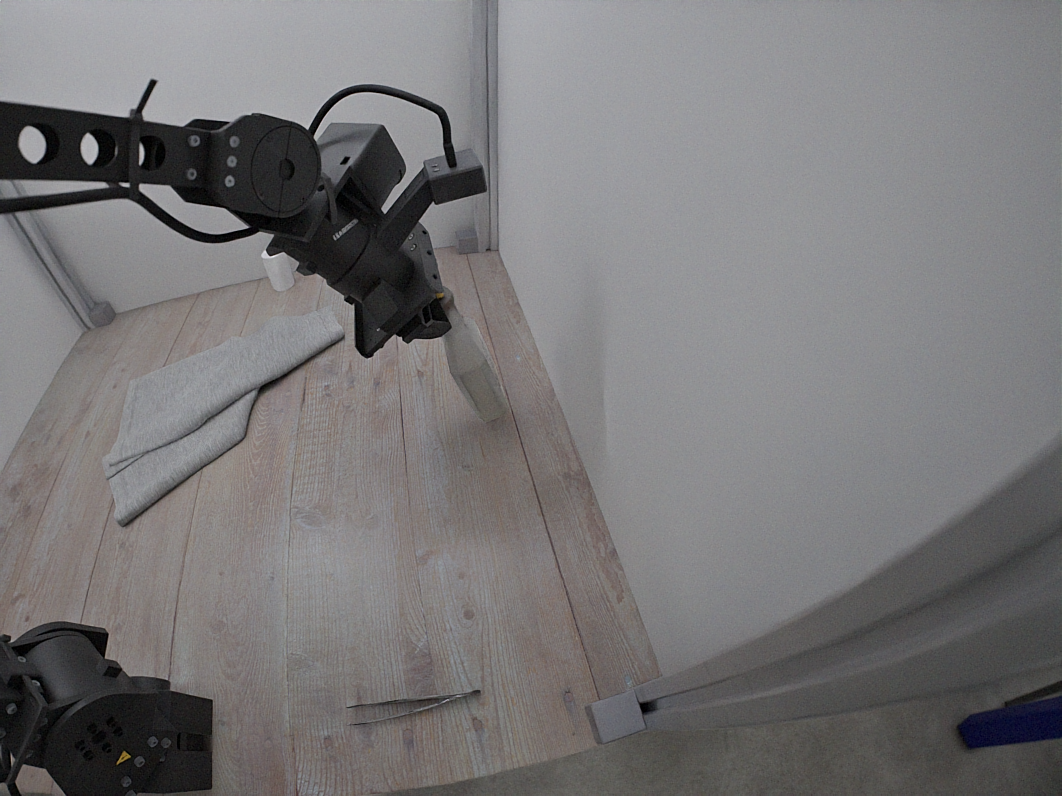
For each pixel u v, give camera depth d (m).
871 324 0.127
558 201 0.436
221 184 0.191
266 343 0.594
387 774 0.286
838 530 0.152
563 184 0.411
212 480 0.470
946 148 0.084
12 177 0.104
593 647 0.371
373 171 0.298
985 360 0.087
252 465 0.489
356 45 0.532
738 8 0.142
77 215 0.545
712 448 0.243
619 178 0.295
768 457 0.194
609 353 0.378
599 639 0.376
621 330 0.345
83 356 0.617
